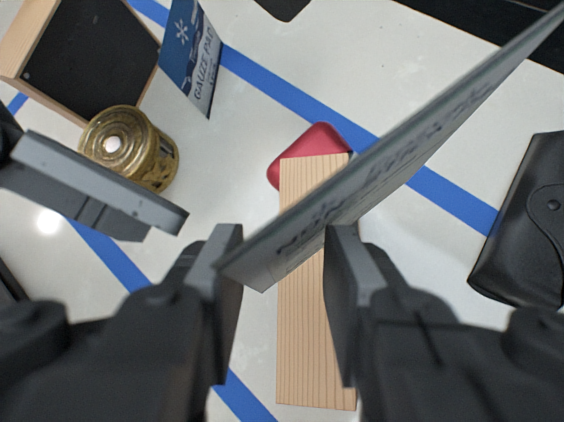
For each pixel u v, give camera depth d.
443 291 0.328
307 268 0.216
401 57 0.397
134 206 0.080
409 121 0.061
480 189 0.341
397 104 0.384
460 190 0.345
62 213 0.079
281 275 0.135
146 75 0.479
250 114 0.432
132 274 0.421
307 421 0.331
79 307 0.429
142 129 0.389
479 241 0.330
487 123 0.354
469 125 0.358
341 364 0.069
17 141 0.074
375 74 0.400
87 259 0.444
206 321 0.058
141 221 0.085
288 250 0.087
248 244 0.058
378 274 0.066
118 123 0.401
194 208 0.420
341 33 0.426
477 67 0.064
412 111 0.378
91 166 0.076
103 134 0.403
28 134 0.072
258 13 0.468
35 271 0.461
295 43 0.440
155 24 0.514
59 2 0.351
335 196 0.069
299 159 0.235
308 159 0.233
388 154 0.070
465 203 0.341
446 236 0.338
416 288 0.056
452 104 0.072
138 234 0.085
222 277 0.064
